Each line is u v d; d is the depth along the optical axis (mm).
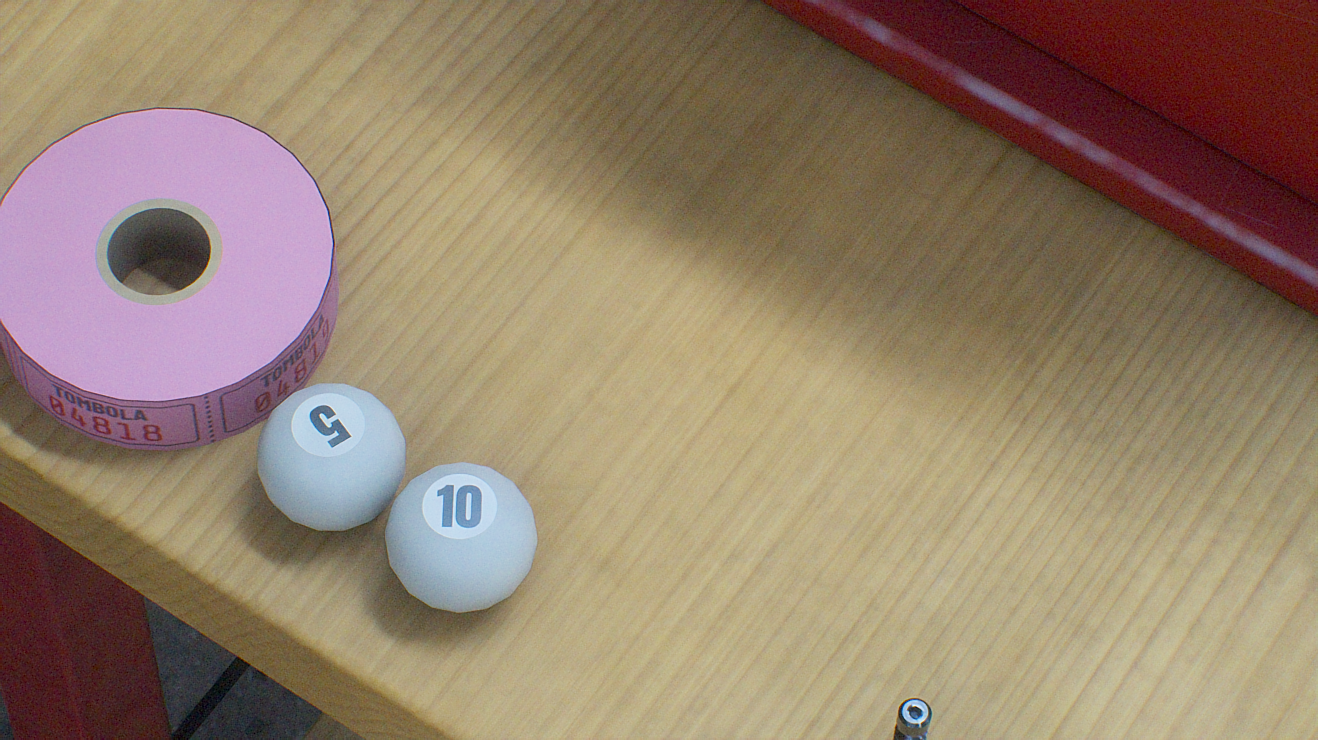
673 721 932
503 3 1041
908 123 1024
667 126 1022
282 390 967
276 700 1788
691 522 960
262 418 970
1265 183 997
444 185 1010
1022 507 965
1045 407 980
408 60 1030
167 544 953
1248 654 945
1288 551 961
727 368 983
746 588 951
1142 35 981
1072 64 1010
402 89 1025
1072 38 1001
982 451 973
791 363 985
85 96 1021
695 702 934
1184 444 976
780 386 981
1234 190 995
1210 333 993
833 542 958
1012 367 986
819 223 1007
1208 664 944
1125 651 945
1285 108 968
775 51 1035
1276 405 983
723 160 1016
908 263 1002
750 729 931
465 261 998
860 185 1014
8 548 1123
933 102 1028
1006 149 1021
